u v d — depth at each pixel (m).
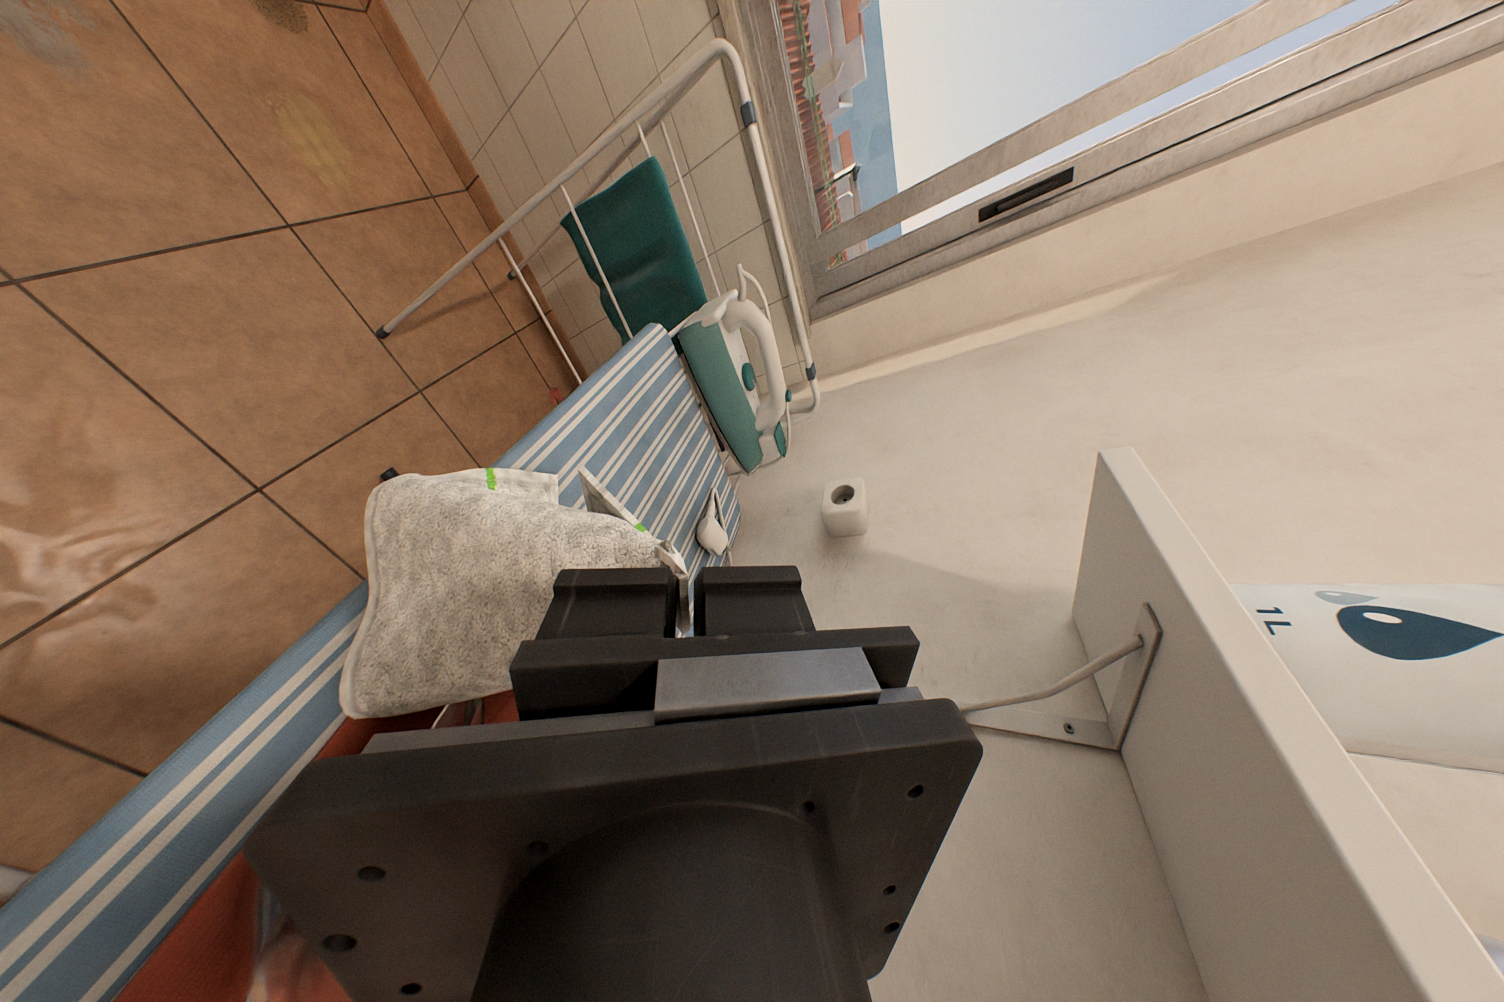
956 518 0.487
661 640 0.063
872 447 0.673
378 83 0.891
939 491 0.531
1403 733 0.173
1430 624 0.174
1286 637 0.193
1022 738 0.309
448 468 0.951
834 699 0.058
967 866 0.274
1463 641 0.167
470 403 1.011
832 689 0.058
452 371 0.979
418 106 0.962
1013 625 0.370
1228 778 0.170
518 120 0.899
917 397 0.717
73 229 0.548
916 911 0.270
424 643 0.191
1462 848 0.199
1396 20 0.492
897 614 0.433
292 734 0.188
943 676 0.367
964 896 0.265
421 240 0.942
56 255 0.536
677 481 0.496
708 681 0.057
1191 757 0.195
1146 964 0.217
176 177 0.630
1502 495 0.281
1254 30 0.515
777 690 0.057
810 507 0.636
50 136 0.539
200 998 0.158
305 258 0.757
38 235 0.526
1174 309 0.568
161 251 0.611
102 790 0.532
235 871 0.169
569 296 1.136
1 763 0.477
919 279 0.806
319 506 0.745
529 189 0.988
